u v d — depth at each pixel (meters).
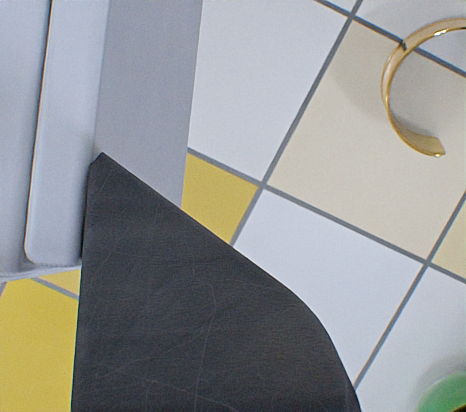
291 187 0.506
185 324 0.088
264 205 0.508
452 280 0.521
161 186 0.204
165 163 0.206
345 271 0.518
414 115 0.498
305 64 0.490
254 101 0.494
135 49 0.161
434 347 0.530
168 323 0.088
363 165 0.504
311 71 0.491
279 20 0.485
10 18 0.138
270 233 0.511
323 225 0.511
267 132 0.498
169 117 0.205
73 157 0.137
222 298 0.093
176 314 0.090
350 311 0.523
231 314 0.090
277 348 0.083
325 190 0.507
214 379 0.078
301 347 0.083
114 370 0.080
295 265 0.516
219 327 0.087
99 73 0.138
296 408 0.074
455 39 0.489
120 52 0.149
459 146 0.503
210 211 0.507
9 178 0.138
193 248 0.106
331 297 0.521
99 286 0.097
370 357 0.530
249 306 0.091
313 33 0.487
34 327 0.520
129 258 0.104
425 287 0.521
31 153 0.139
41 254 0.137
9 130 0.138
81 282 0.098
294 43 0.488
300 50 0.489
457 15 0.486
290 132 0.499
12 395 0.530
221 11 0.483
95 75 0.137
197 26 0.234
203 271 0.100
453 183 0.508
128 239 0.109
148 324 0.088
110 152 0.150
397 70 0.492
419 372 0.533
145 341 0.085
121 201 0.122
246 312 0.090
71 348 0.524
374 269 0.518
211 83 0.491
